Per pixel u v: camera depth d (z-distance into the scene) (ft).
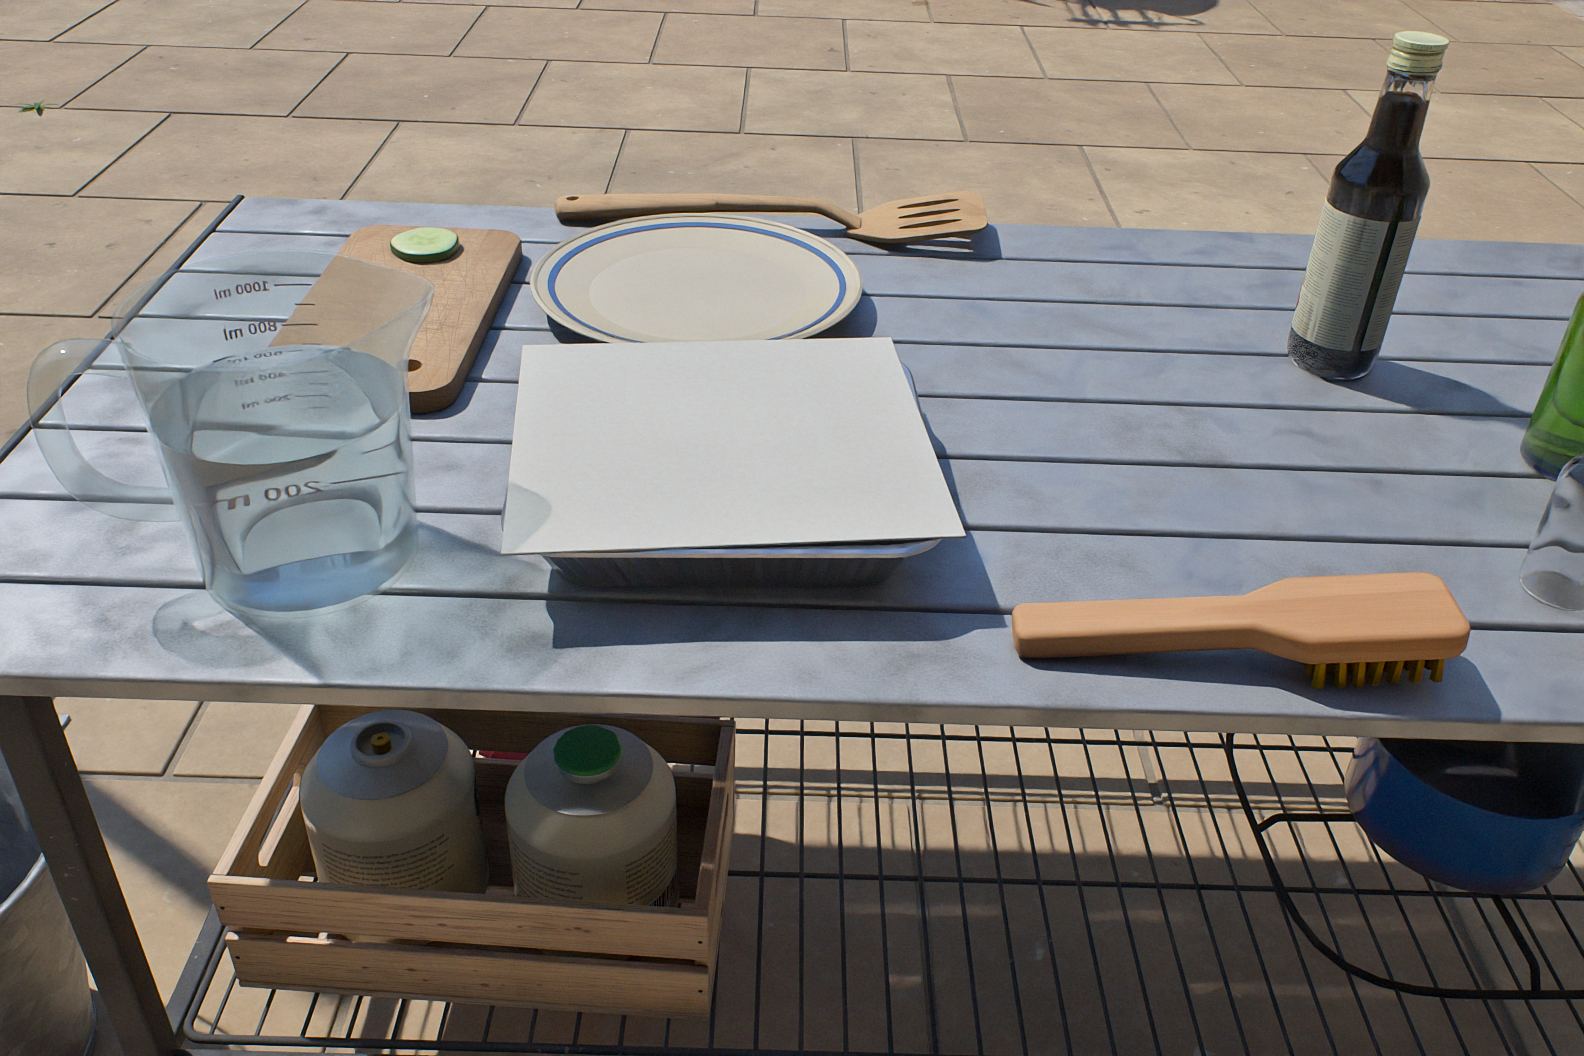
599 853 2.704
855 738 4.256
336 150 8.382
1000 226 3.443
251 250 3.167
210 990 3.424
